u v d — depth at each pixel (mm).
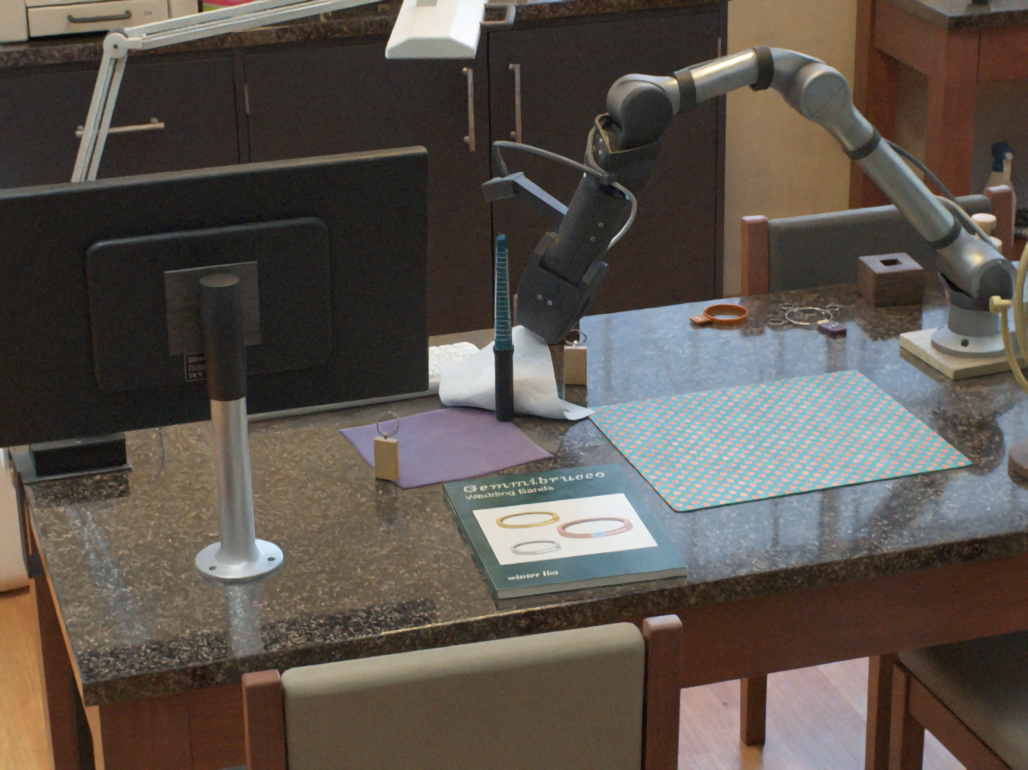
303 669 2212
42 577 2871
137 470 2835
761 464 2813
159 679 2391
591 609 2512
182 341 2550
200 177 2488
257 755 2212
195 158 4280
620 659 2262
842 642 2646
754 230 3375
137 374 2556
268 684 2183
